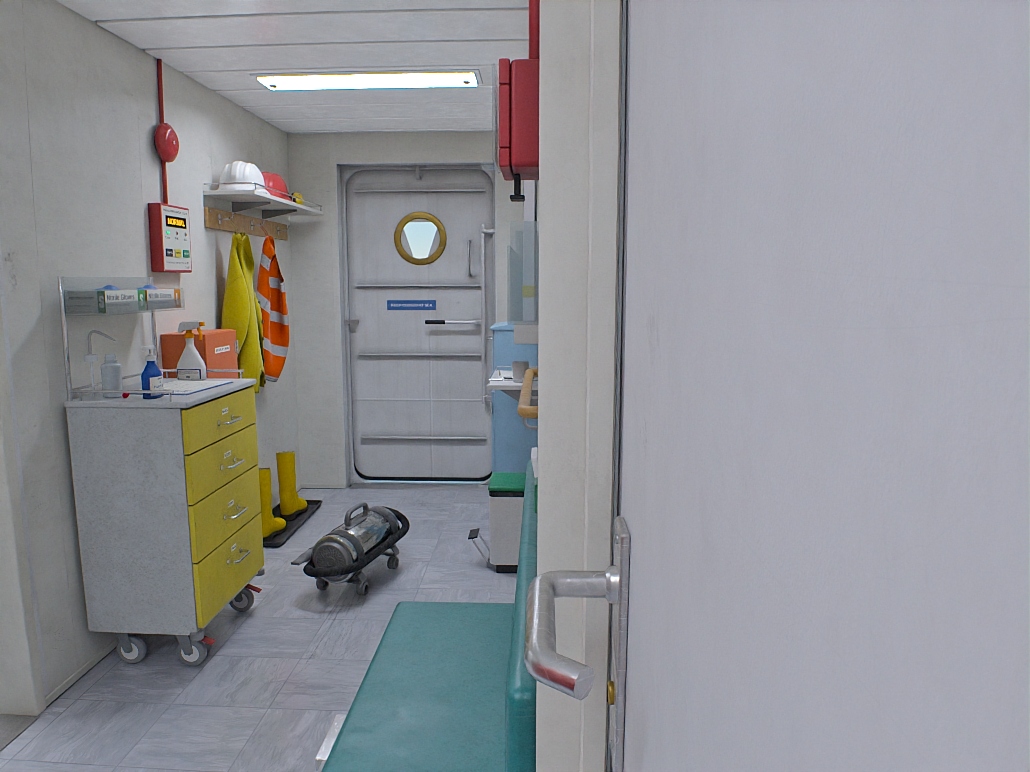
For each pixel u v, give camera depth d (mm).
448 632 1665
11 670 2085
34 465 2127
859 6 138
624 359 549
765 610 198
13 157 2018
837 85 150
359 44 2661
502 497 3176
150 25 2411
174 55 2744
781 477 187
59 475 2243
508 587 3085
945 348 109
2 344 1975
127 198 2610
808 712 164
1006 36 93
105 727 2064
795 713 173
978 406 101
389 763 1200
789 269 181
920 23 115
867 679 135
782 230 186
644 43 442
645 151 439
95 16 2310
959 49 104
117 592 2326
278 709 2177
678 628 325
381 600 2952
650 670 406
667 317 361
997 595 96
